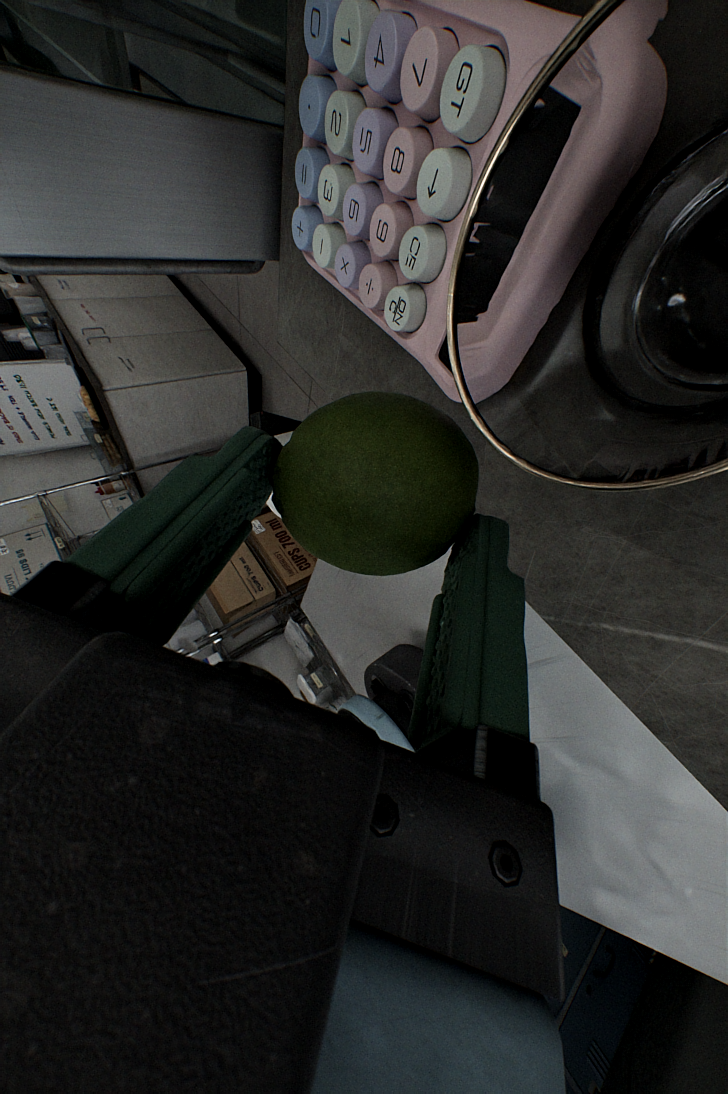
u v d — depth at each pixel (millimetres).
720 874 221
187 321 2285
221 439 2443
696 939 256
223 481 95
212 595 2185
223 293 2212
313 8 129
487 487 182
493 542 104
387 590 400
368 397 106
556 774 303
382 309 168
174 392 2001
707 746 149
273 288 1782
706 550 123
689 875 239
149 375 1908
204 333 2253
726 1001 948
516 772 63
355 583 457
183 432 2227
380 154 133
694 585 129
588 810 290
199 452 2298
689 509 122
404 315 152
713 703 141
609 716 237
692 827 223
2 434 2251
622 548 144
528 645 268
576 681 247
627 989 1318
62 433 2421
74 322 2011
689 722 151
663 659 149
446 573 124
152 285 2432
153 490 88
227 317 2301
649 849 257
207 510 88
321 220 176
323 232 168
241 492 105
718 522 117
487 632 83
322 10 127
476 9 101
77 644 53
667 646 145
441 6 106
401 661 382
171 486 89
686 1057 883
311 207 175
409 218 140
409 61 112
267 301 1870
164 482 90
